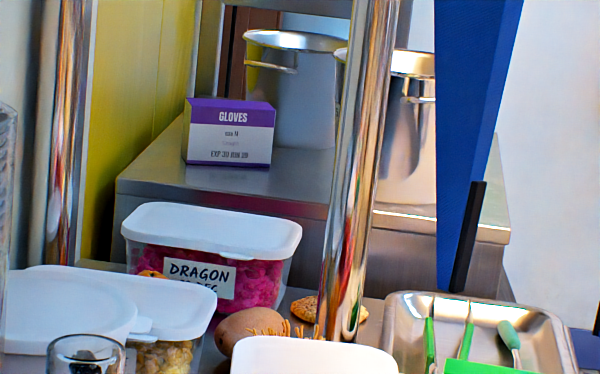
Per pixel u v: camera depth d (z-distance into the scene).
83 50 1.230
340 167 1.177
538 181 3.265
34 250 1.225
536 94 3.215
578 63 3.187
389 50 1.155
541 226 3.291
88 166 1.470
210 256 1.297
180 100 1.974
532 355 1.300
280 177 1.576
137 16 1.615
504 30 0.372
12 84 1.157
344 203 1.181
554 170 3.254
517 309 1.375
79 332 0.906
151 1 1.683
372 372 0.965
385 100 1.173
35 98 1.231
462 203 0.378
